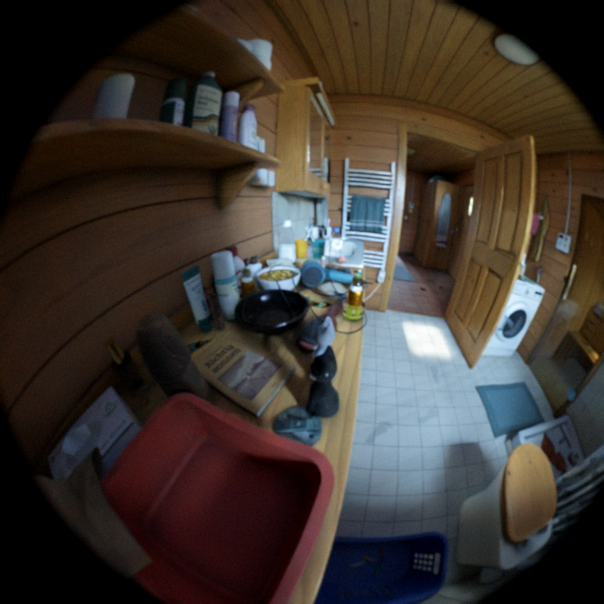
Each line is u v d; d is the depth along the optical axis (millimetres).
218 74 185
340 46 395
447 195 3010
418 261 4413
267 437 151
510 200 789
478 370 1301
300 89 510
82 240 134
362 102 1083
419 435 902
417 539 309
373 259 1904
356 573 235
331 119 892
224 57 125
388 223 1622
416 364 1441
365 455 833
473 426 863
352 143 1354
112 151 91
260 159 391
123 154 117
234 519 110
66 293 117
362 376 1356
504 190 832
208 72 145
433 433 895
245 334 421
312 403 241
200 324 408
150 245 297
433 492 567
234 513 117
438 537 250
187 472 147
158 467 119
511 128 588
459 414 974
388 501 580
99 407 132
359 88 930
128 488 67
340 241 777
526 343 1289
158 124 108
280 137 674
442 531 342
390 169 1411
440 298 2570
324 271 623
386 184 1497
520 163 546
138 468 93
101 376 187
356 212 1628
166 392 189
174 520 80
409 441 878
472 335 1391
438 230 3449
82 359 150
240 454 190
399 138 1211
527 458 277
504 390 1040
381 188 1529
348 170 1444
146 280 305
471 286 1481
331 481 116
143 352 157
